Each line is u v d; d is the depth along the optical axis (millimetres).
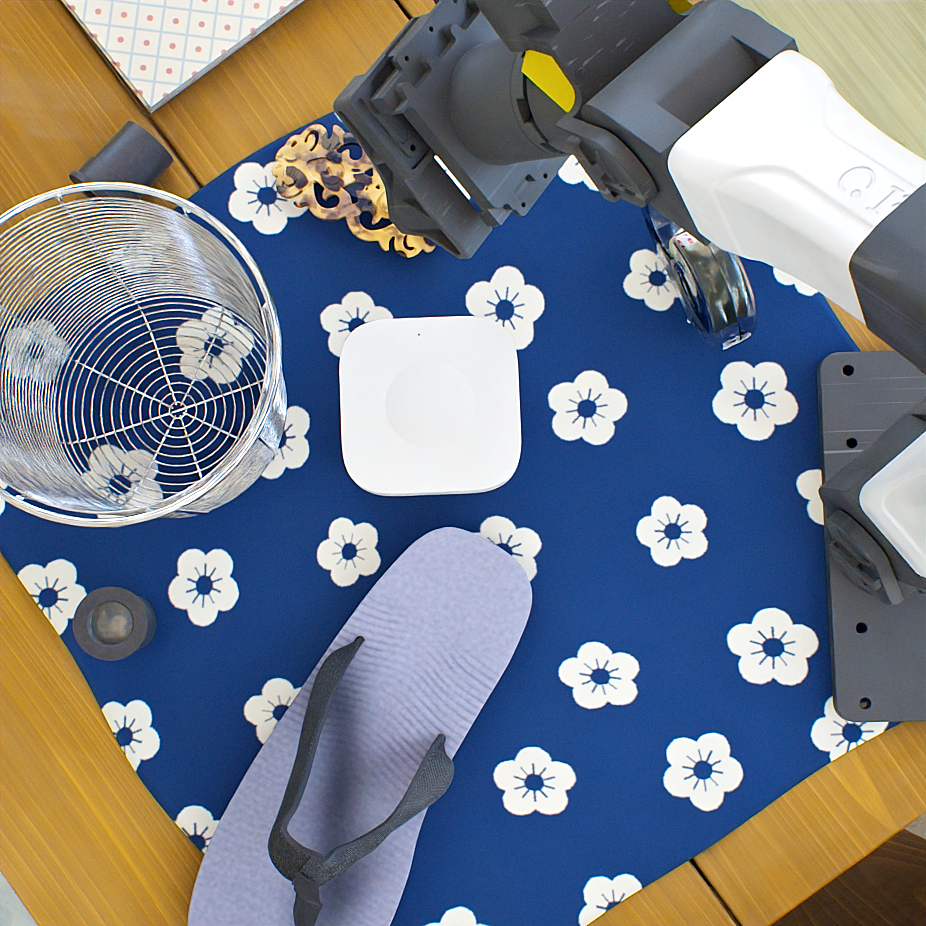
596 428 982
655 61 695
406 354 961
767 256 676
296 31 1005
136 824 964
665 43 700
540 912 958
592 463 980
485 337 962
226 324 989
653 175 698
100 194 958
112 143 970
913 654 959
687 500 978
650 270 990
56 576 975
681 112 682
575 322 988
